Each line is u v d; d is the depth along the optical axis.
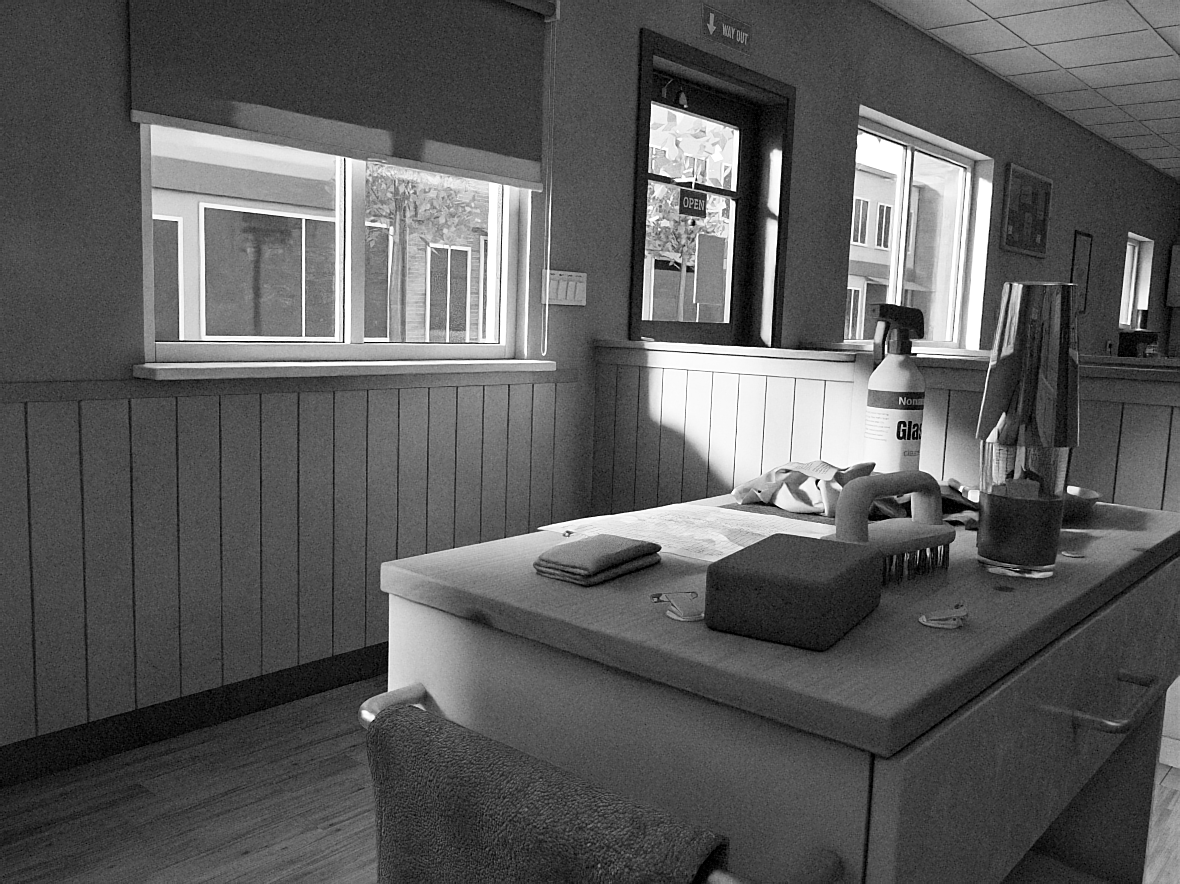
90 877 1.918
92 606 2.361
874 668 0.596
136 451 2.400
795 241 4.631
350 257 2.867
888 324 1.214
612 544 0.803
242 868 1.968
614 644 0.646
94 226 2.277
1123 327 9.761
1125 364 3.838
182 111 2.382
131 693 2.456
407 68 2.861
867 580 0.686
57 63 2.181
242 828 2.118
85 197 2.255
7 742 2.250
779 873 0.587
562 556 0.770
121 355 2.354
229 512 2.602
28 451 2.218
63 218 2.225
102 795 2.237
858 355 2.932
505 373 3.302
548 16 3.247
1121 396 2.494
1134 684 0.956
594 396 3.667
